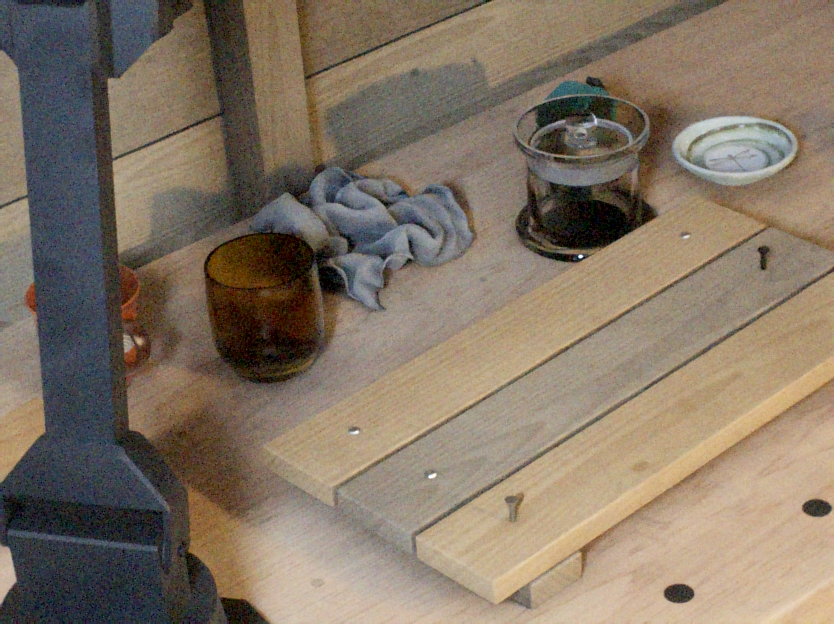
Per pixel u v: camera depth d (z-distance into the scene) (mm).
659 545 1476
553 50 2087
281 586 1471
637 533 1488
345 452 1520
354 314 1731
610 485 1468
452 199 1806
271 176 1870
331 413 1558
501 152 1920
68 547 1297
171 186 1873
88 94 1209
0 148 1756
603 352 1594
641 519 1499
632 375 1568
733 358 1576
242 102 1848
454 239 1782
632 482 1469
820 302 1625
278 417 1627
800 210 1806
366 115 1976
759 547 1467
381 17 1945
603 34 2120
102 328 1253
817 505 1497
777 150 1864
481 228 1821
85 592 1312
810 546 1463
